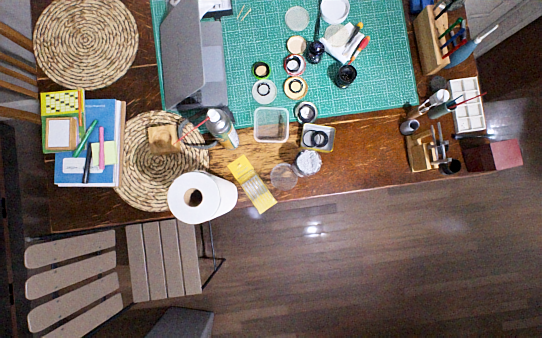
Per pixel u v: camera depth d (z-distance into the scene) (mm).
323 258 1346
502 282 1350
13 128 1356
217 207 386
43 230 1337
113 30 621
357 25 619
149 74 621
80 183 587
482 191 1373
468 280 1348
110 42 620
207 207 383
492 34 1236
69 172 584
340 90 622
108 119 588
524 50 1160
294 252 1346
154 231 892
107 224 602
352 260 1347
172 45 568
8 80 1026
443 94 595
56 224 601
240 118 615
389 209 1363
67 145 560
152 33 627
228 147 575
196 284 885
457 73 630
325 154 616
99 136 586
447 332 1334
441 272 1349
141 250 888
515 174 1380
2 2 673
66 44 618
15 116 601
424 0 636
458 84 626
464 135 608
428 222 1362
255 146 615
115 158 574
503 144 543
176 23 552
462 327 1336
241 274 1337
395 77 625
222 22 627
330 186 613
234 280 1335
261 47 625
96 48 619
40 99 615
